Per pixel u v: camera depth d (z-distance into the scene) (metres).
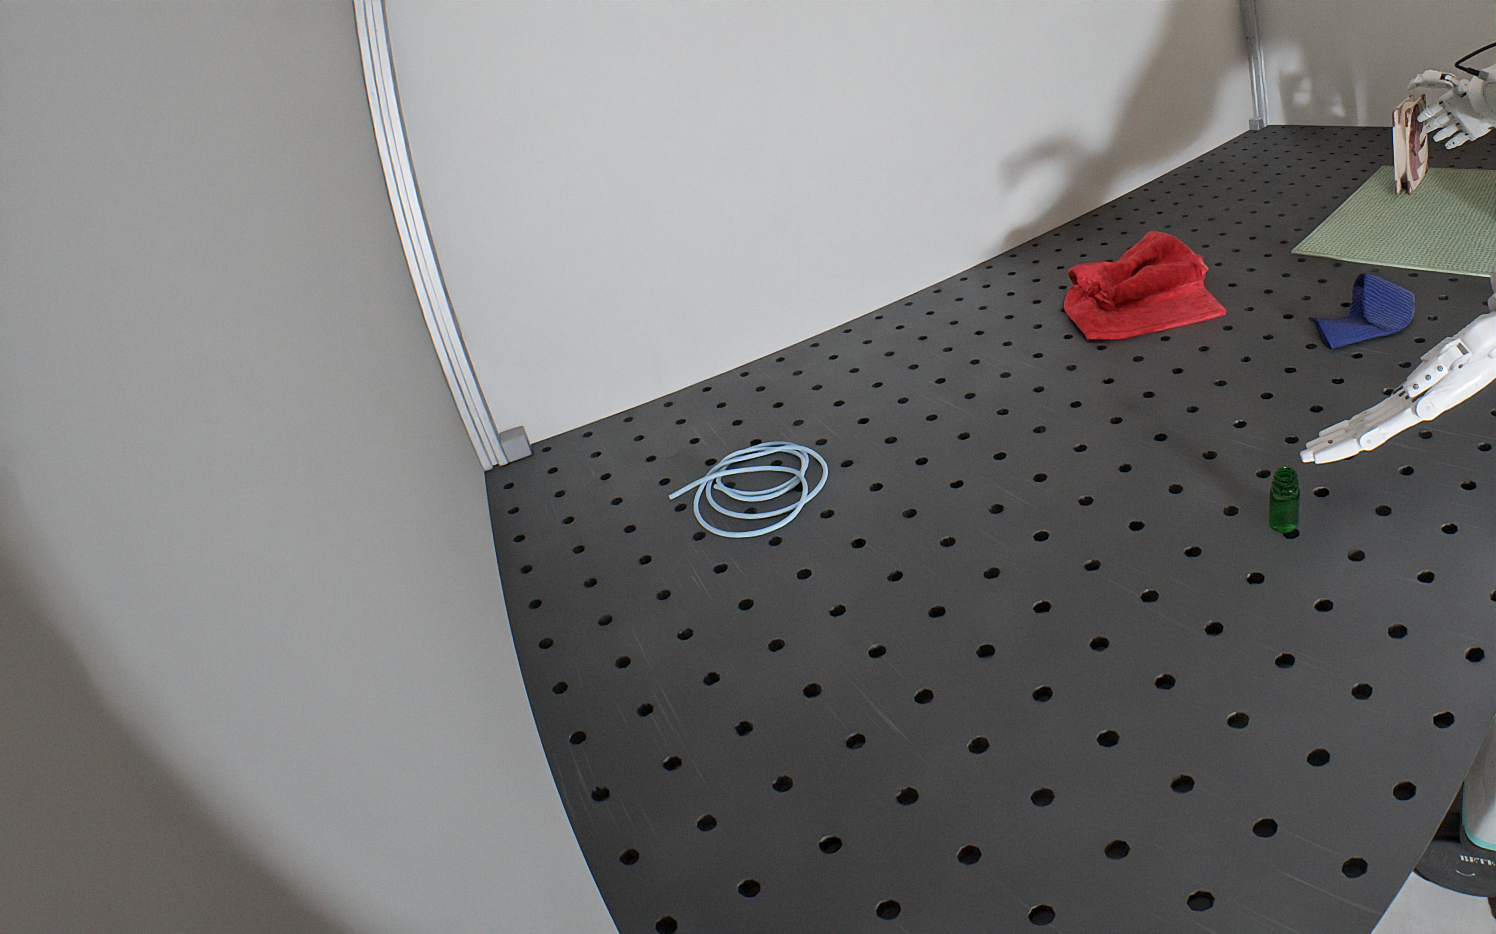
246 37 0.217
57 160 0.065
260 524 0.111
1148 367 0.680
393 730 0.115
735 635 0.373
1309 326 0.690
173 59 0.138
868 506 0.516
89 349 0.062
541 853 0.143
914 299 0.955
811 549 0.465
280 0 0.278
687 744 0.276
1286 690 0.280
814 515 0.508
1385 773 0.206
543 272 0.652
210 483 0.094
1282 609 0.342
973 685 0.326
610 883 0.167
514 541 0.458
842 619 0.389
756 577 0.433
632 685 0.318
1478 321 0.352
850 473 0.565
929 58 1.010
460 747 0.154
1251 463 0.495
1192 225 1.072
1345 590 0.342
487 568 0.381
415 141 0.570
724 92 0.805
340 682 0.104
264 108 0.231
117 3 0.101
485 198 0.616
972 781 0.256
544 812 0.182
